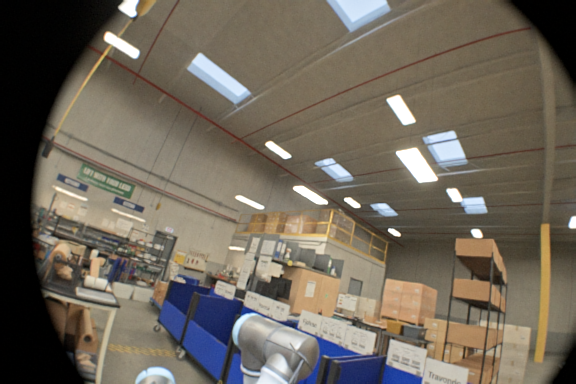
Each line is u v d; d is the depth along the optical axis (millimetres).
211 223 11975
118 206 9095
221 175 12423
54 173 7399
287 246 4725
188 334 3233
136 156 9602
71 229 7723
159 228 10236
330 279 4992
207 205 11854
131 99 9394
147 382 329
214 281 11974
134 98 9479
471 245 2883
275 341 415
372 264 10645
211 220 11980
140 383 329
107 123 8764
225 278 10642
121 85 9070
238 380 2297
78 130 7989
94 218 8456
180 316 3572
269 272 9809
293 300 4315
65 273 2072
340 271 5476
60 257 1758
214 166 12160
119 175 9118
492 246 2723
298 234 9534
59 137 7467
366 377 2053
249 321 479
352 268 9543
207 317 3560
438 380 1920
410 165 5011
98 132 8535
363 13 6060
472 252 2848
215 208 12147
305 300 4463
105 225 8732
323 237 8553
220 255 12259
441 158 11421
